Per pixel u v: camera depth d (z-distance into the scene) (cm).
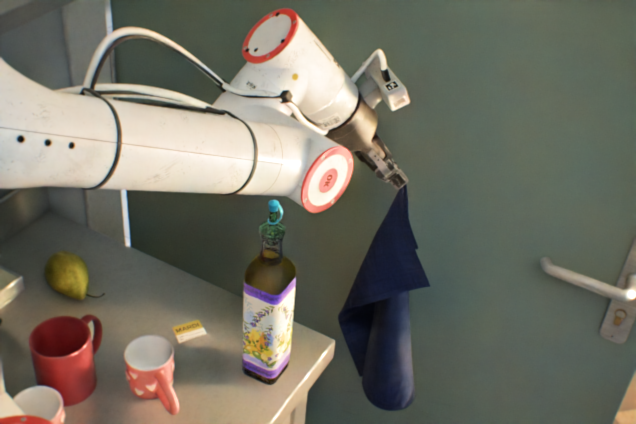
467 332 145.2
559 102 115.4
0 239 140.7
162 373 113.6
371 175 137.7
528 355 141.3
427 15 118.2
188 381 120.5
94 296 131.7
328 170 89.9
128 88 73.7
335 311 158.6
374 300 126.0
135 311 131.1
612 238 122.3
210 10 136.3
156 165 71.3
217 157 76.9
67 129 63.3
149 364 120.9
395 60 124.5
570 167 119.7
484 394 150.9
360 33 125.0
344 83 101.5
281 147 84.7
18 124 60.3
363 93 106.0
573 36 109.8
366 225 143.8
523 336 139.7
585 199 121.1
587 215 122.3
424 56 121.8
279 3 129.2
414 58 122.8
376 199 139.8
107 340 125.7
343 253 149.8
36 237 143.5
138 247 177.7
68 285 129.6
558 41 111.1
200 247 168.0
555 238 126.9
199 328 129.0
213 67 142.2
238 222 158.9
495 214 129.9
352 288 130.1
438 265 140.7
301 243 153.6
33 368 120.2
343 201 143.5
